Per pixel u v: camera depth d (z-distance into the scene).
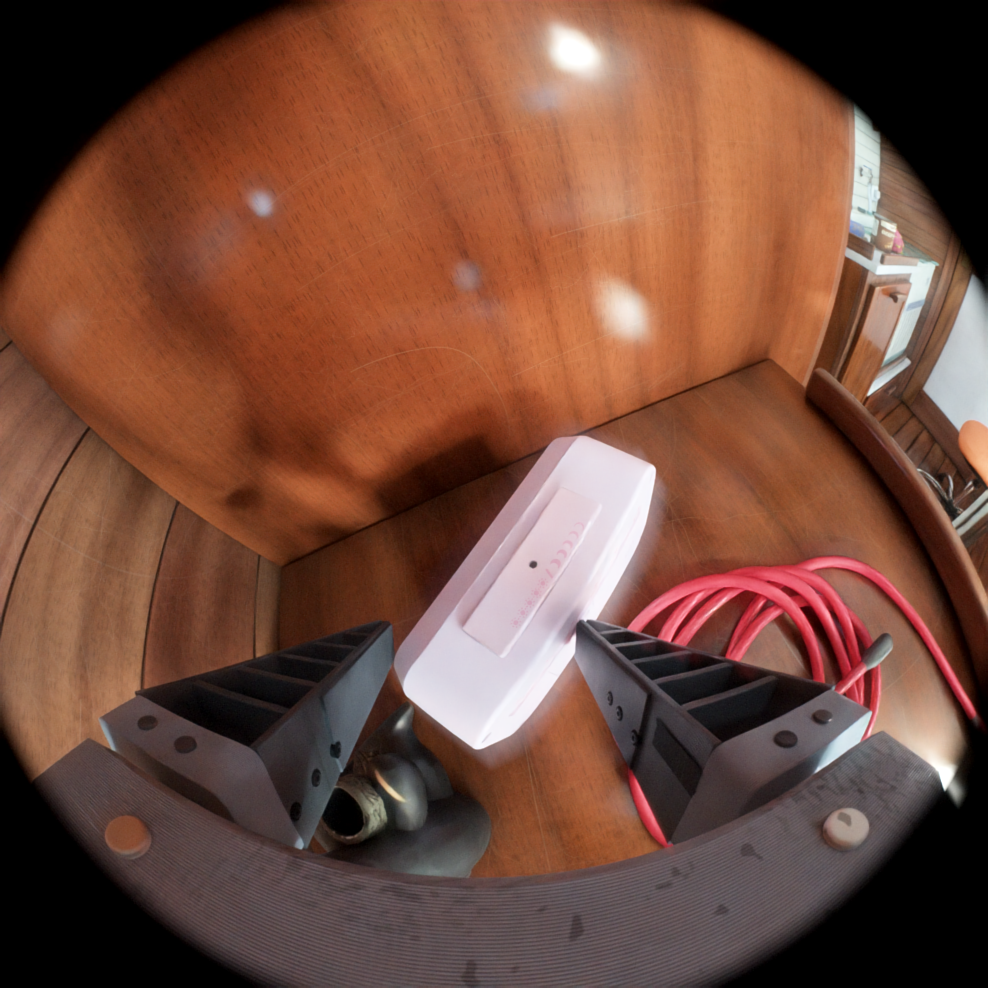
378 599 0.211
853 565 0.114
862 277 0.315
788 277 0.151
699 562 0.161
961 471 0.459
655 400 0.230
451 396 0.184
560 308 0.156
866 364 0.543
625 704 0.069
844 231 0.107
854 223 0.300
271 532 0.222
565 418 0.221
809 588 0.116
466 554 0.210
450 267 0.126
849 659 0.095
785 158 0.072
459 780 0.136
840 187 0.073
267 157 0.060
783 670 0.113
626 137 0.082
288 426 0.163
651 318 0.171
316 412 0.163
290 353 0.133
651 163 0.093
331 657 0.087
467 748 0.145
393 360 0.156
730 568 0.153
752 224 0.118
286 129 0.054
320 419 0.168
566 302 0.154
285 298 0.112
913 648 0.071
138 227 0.051
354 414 0.173
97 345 0.074
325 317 0.126
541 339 0.169
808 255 0.133
